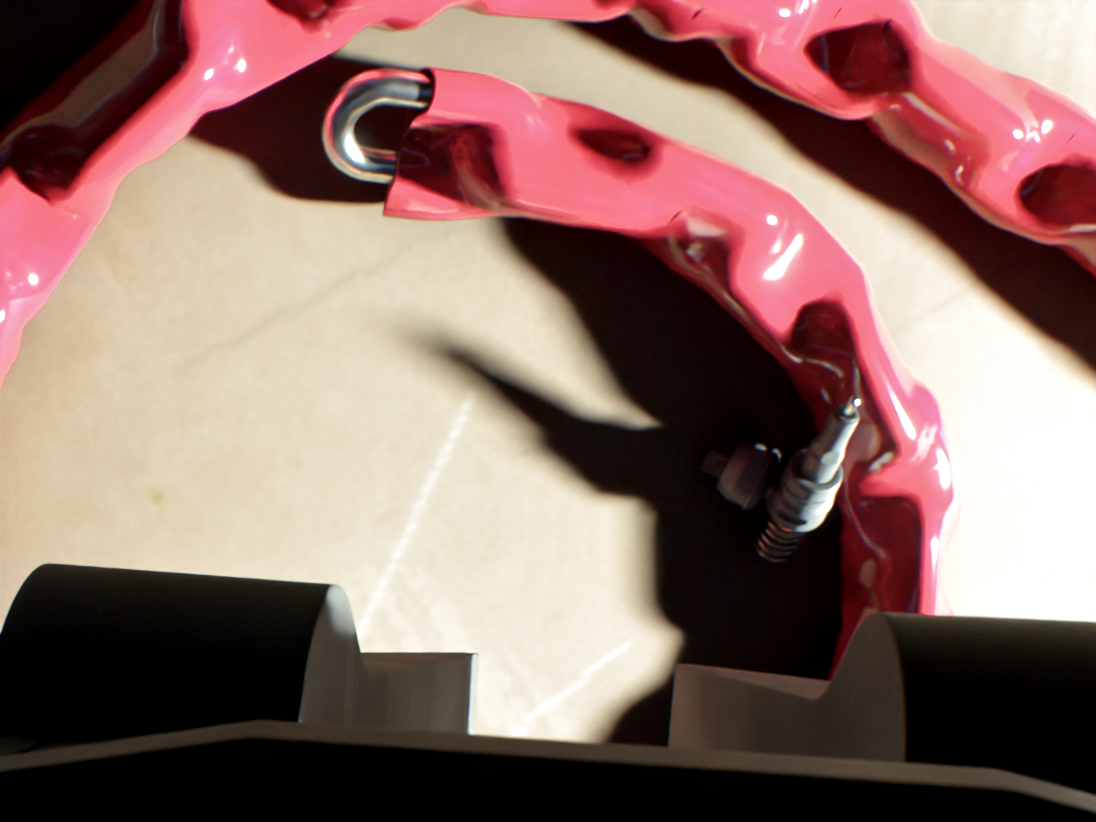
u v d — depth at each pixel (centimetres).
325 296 36.4
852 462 38.0
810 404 38.0
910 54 34.4
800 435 39.4
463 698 18.1
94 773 7.7
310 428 37.3
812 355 36.7
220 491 37.5
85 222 33.6
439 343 37.2
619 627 40.3
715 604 40.6
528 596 39.7
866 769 7.2
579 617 40.1
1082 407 40.4
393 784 7.4
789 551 39.3
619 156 34.3
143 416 36.6
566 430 38.4
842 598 40.3
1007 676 11.0
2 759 8.0
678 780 7.2
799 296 36.4
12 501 36.8
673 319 37.9
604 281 37.3
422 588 39.1
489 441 38.1
